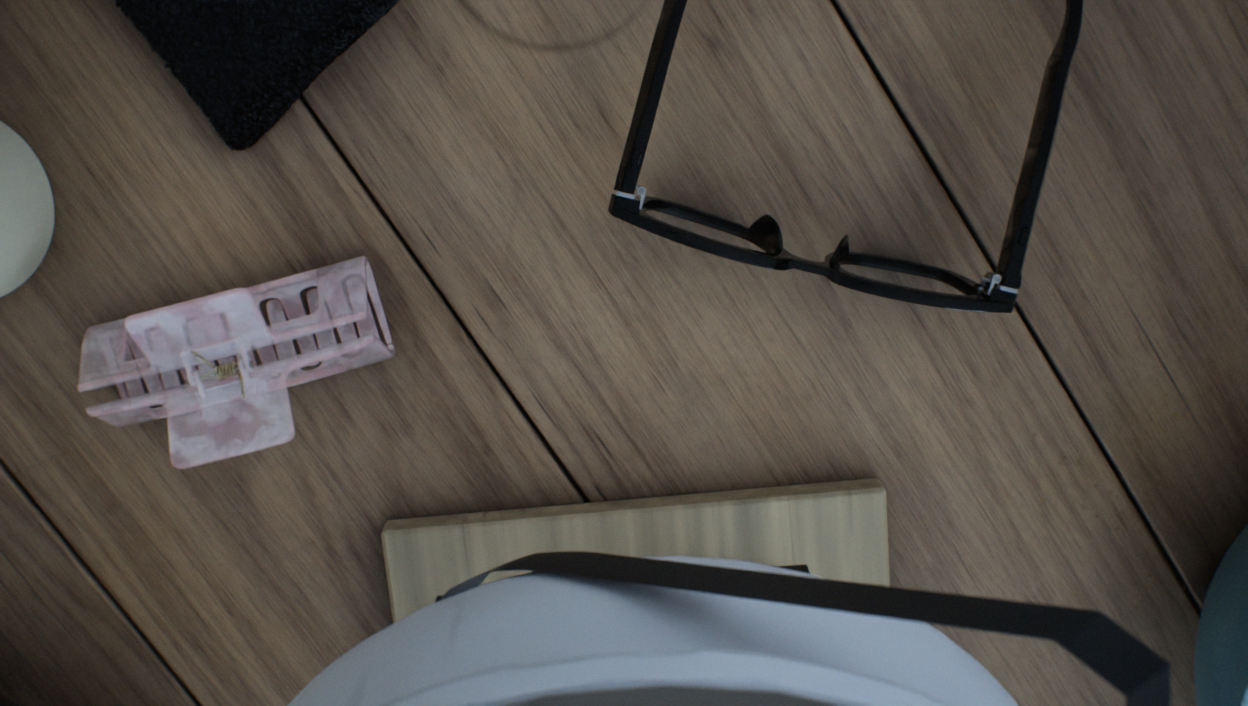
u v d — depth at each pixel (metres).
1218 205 0.567
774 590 0.114
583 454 0.589
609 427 0.586
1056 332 0.579
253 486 0.590
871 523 0.582
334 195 0.561
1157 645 0.614
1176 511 0.599
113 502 0.591
